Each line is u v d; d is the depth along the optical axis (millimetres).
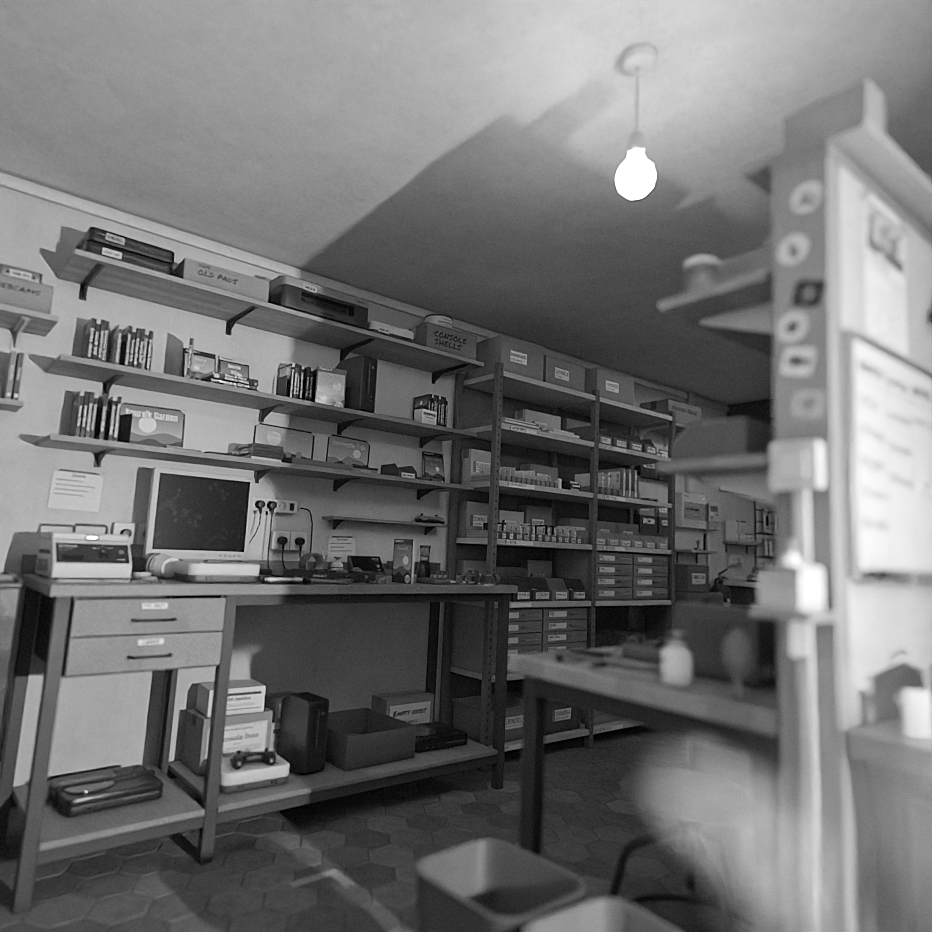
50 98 2130
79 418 2543
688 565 5024
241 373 3071
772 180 1368
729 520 5553
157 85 2038
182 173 2512
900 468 1318
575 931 1288
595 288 3388
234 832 2536
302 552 3228
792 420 1223
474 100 2029
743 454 1299
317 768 2679
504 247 2980
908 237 1466
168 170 2497
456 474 3786
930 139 2134
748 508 5860
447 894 1348
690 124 2098
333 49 1853
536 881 1488
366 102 2061
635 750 3841
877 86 1911
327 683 3262
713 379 4970
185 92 2062
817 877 1102
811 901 193
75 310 2696
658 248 2927
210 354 3000
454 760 2954
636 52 1787
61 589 2047
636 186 1754
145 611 2198
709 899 2204
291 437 3229
